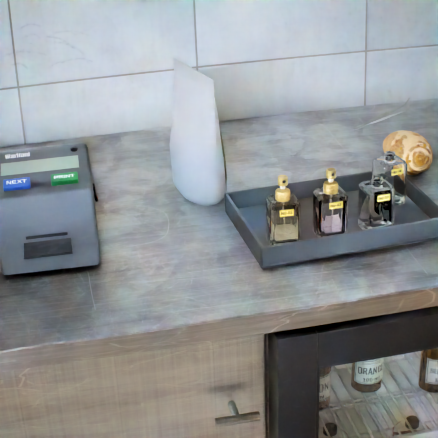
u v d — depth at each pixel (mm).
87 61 1593
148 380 1188
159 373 1187
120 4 1563
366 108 1719
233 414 1206
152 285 1198
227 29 1620
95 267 1243
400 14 1673
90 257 1233
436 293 1174
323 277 1200
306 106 1714
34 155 1259
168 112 1664
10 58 1563
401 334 1191
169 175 1490
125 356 1166
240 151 1563
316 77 1693
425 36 1702
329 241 1233
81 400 1181
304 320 1149
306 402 1205
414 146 1420
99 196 1432
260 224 1324
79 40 1575
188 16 1596
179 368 1190
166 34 1602
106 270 1235
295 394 1196
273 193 1374
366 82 1717
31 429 1184
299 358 1172
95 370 1166
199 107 1331
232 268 1228
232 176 1478
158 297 1172
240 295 1170
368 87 1723
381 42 1689
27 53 1565
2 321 1135
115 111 1642
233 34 1627
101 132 1654
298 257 1231
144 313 1141
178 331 1118
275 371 1186
